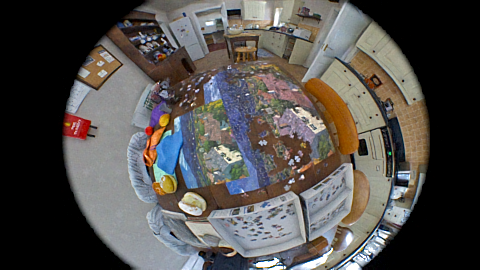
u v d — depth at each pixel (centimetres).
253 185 24.1
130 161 18.7
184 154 27.2
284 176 24.3
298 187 23.2
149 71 42.3
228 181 24.5
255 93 31.9
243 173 25.0
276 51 150.9
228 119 29.3
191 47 117.3
